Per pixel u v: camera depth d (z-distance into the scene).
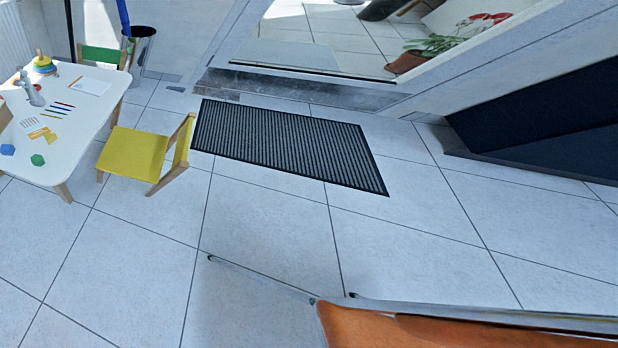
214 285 0.748
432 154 1.018
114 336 0.681
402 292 0.699
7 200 1.025
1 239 0.907
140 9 1.200
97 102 0.783
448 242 0.780
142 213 0.935
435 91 1.005
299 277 0.745
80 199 1.000
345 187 0.944
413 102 1.080
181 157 0.605
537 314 0.212
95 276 0.792
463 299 0.677
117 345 0.667
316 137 1.129
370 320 0.365
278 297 0.714
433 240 0.788
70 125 0.713
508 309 0.228
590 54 0.745
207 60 1.310
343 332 0.359
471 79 0.919
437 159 0.999
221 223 0.883
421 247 0.776
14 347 0.681
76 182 1.062
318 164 1.023
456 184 0.916
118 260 0.822
